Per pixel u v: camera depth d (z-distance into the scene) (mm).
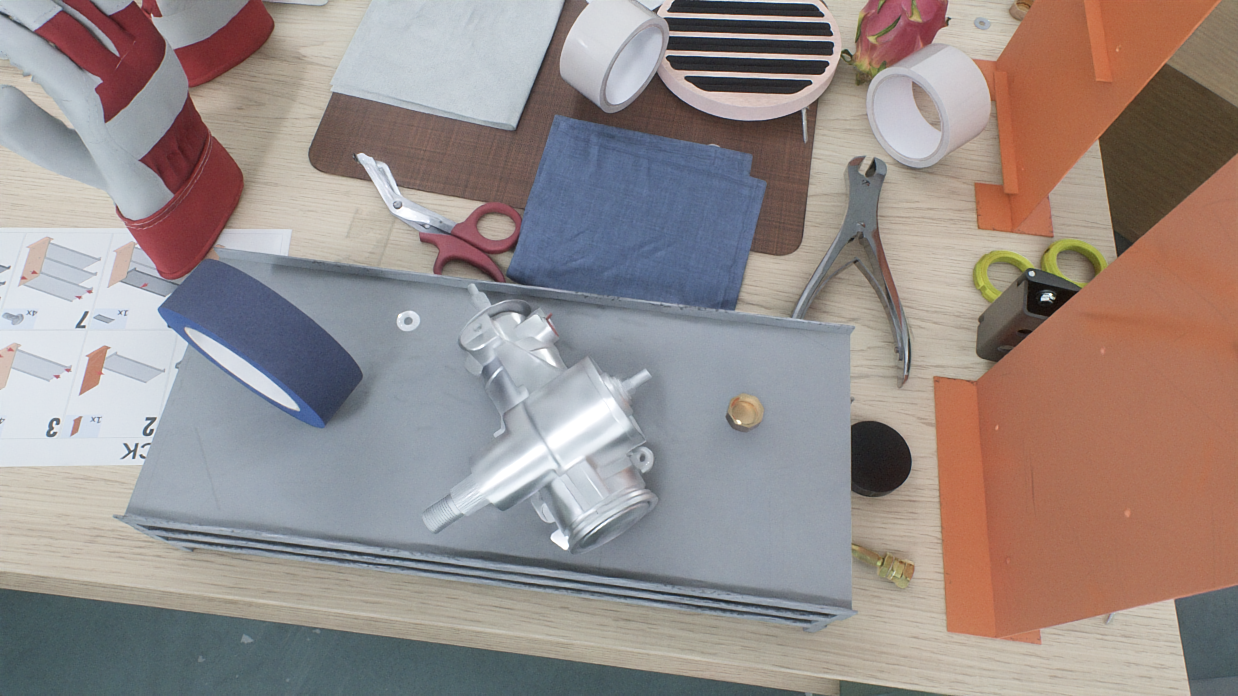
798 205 754
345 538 530
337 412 565
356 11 838
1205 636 1369
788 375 587
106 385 664
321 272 610
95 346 677
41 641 1312
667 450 561
